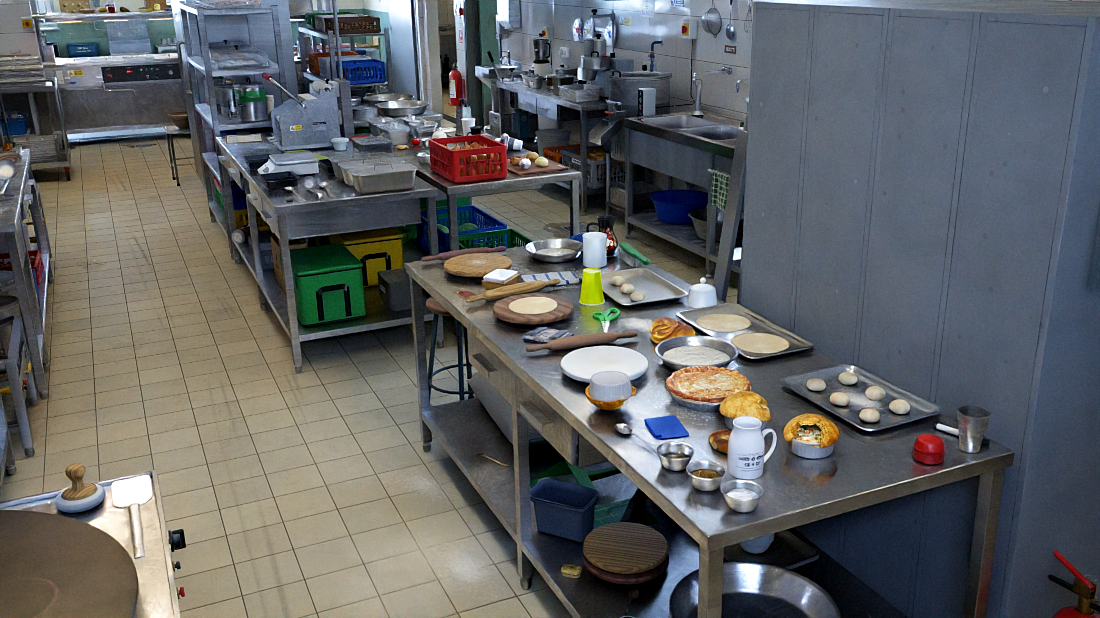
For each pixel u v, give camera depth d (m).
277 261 5.665
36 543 2.147
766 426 2.543
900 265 2.713
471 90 11.787
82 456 4.257
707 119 6.923
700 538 2.103
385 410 4.614
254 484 3.993
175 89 11.552
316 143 6.119
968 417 2.355
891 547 2.929
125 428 4.501
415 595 3.277
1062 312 2.320
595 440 2.524
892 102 2.648
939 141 2.522
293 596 3.289
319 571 3.418
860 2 2.888
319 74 9.108
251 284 6.449
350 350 5.329
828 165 2.918
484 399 4.047
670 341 3.015
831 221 2.944
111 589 1.983
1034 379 2.370
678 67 7.517
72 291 6.386
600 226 3.975
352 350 5.328
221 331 5.644
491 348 3.157
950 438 2.463
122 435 4.435
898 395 2.683
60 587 1.994
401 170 4.977
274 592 3.313
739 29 6.748
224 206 6.853
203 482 4.019
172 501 3.885
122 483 2.443
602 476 3.503
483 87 11.781
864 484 2.261
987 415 2.381
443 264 3.937
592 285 3.426
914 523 2.823
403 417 4.540
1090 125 2.178
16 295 5.167
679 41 7.450
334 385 4.897
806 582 2.770
